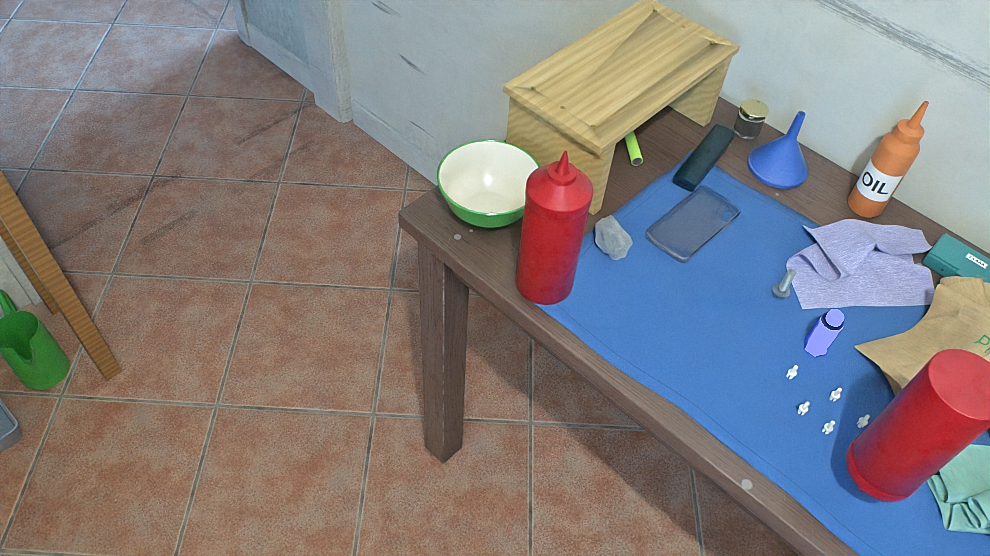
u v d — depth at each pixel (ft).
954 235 3.823
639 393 3.186
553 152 3.729
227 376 5.986
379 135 7.580
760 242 3.720
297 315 6.366
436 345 4.474
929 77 3.583
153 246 6.737
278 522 5.309
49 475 5.425
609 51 3.828
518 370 6.147
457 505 5.446
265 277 6.589
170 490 5.407
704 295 3.507
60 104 7.810
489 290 3.506
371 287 6.578
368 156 7.546
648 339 3.349
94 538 5.173
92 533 5.193
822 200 3.926
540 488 5.553
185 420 5.741
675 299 3.489
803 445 3.069
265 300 6.443
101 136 7.550
